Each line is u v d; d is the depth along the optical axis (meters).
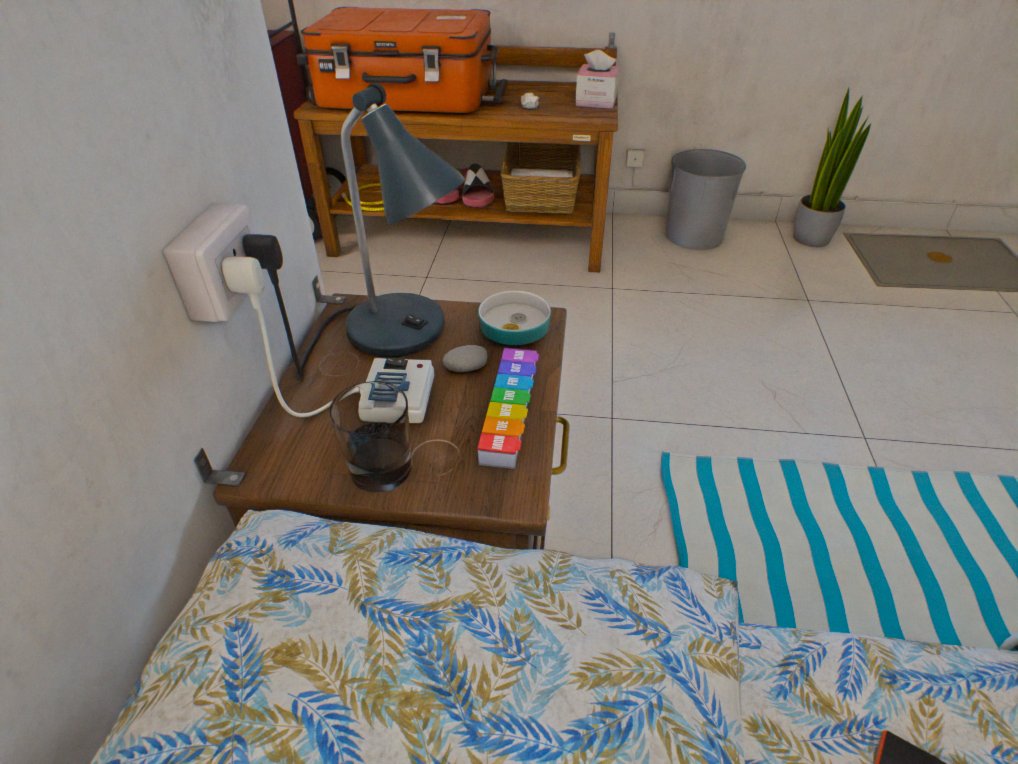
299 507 0.685
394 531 0.550
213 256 0.615
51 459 0.490
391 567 0.503
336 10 2.008
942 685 0.590
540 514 0.666
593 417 1.616
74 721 0.535
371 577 0.494
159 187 0.591
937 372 1.745
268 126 0.782
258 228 0.777
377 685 0.421
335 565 0.505
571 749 0.386
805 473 1.461
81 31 0.489
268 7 2.161
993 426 1.588
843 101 2.060
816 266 2.168
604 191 1.959
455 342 0.889
